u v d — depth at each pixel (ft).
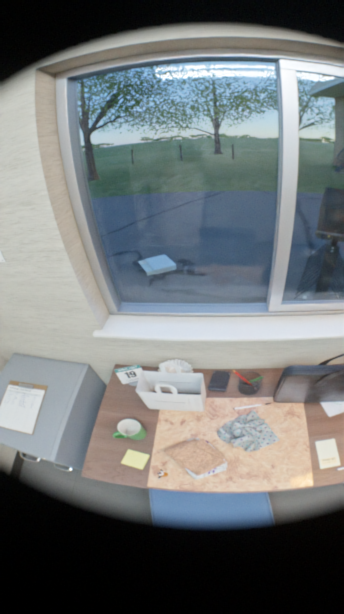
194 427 2.753
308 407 2.929
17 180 1.912
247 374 3.520
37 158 1.787
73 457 2.565
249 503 2.166
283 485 1.903
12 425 2.508
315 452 2.287
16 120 1.506
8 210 2.113
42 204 2.089
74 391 3.273
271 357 3.436
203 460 2.165
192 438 2.585
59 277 2.650
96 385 3.890
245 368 3.636
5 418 2.591
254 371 3.562
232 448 2.456
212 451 2.287
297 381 2.602
